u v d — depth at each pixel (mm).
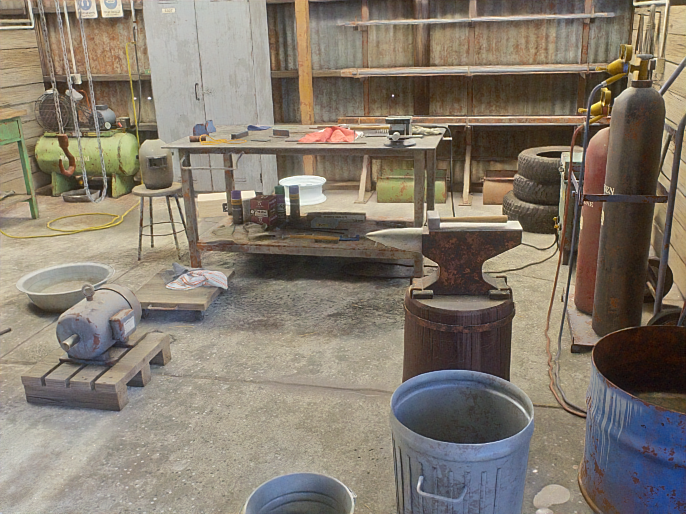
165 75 5652
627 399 1863
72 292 3562
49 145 6071
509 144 5788
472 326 2270
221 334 3335
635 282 2924
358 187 6048
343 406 2674
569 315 3226
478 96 5733
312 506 1888
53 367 2801
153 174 4289
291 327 3384
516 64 5580
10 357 3177
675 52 3839
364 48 5581
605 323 3019
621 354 2252
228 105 5617
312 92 5810
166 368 3022
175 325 3454
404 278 3966
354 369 2955
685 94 3590
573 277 3892
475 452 1610
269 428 2547
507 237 2310
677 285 3587
